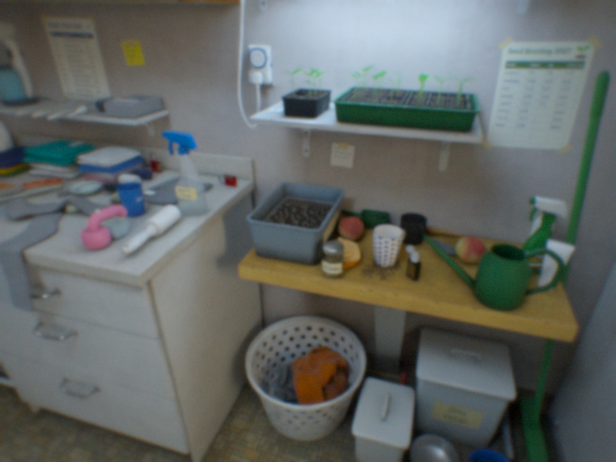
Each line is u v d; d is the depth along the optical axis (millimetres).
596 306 1285
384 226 1167
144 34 1326
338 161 1343
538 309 999
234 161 1432
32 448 1442
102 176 1391
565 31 1001
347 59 1181
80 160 1399
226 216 1319
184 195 1163
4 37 1371
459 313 1019
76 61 1450
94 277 1021
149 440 1363
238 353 1584
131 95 1453
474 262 1152
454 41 1080
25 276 1037
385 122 990
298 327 1777
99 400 1329
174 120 1451
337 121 1029
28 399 1485
